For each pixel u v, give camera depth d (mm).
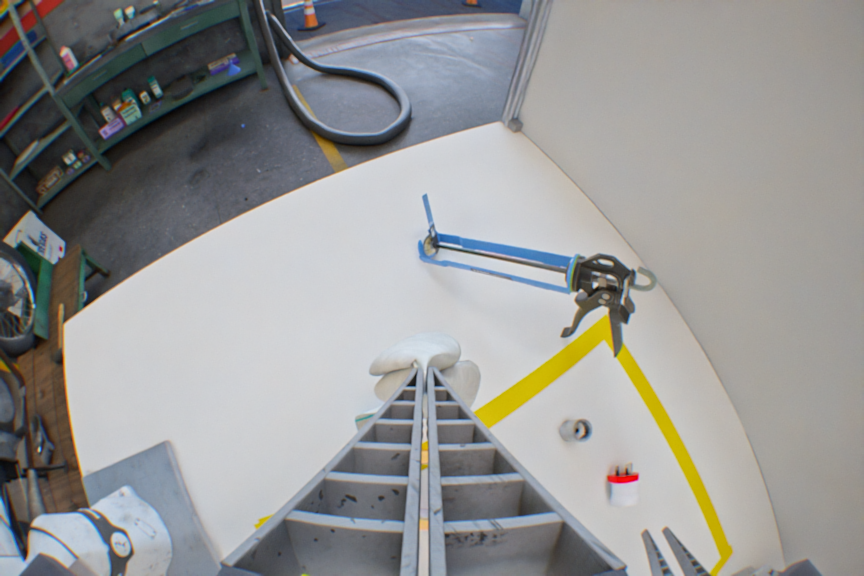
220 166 1702
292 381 465
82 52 1089
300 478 400
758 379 393
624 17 360
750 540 308
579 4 415
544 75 601
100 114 1597
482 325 526
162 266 536
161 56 1661
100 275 1318
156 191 1606
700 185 410
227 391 447
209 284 527
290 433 429
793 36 128
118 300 494
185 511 336
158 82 1828
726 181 359
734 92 272
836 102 116
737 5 178
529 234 615
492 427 453
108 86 1504
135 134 1908
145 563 237
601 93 504
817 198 210
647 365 504
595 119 551
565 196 672
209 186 1625
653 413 463
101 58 1040
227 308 509
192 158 1740
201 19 1334
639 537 361
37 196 1465
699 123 357
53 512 491
